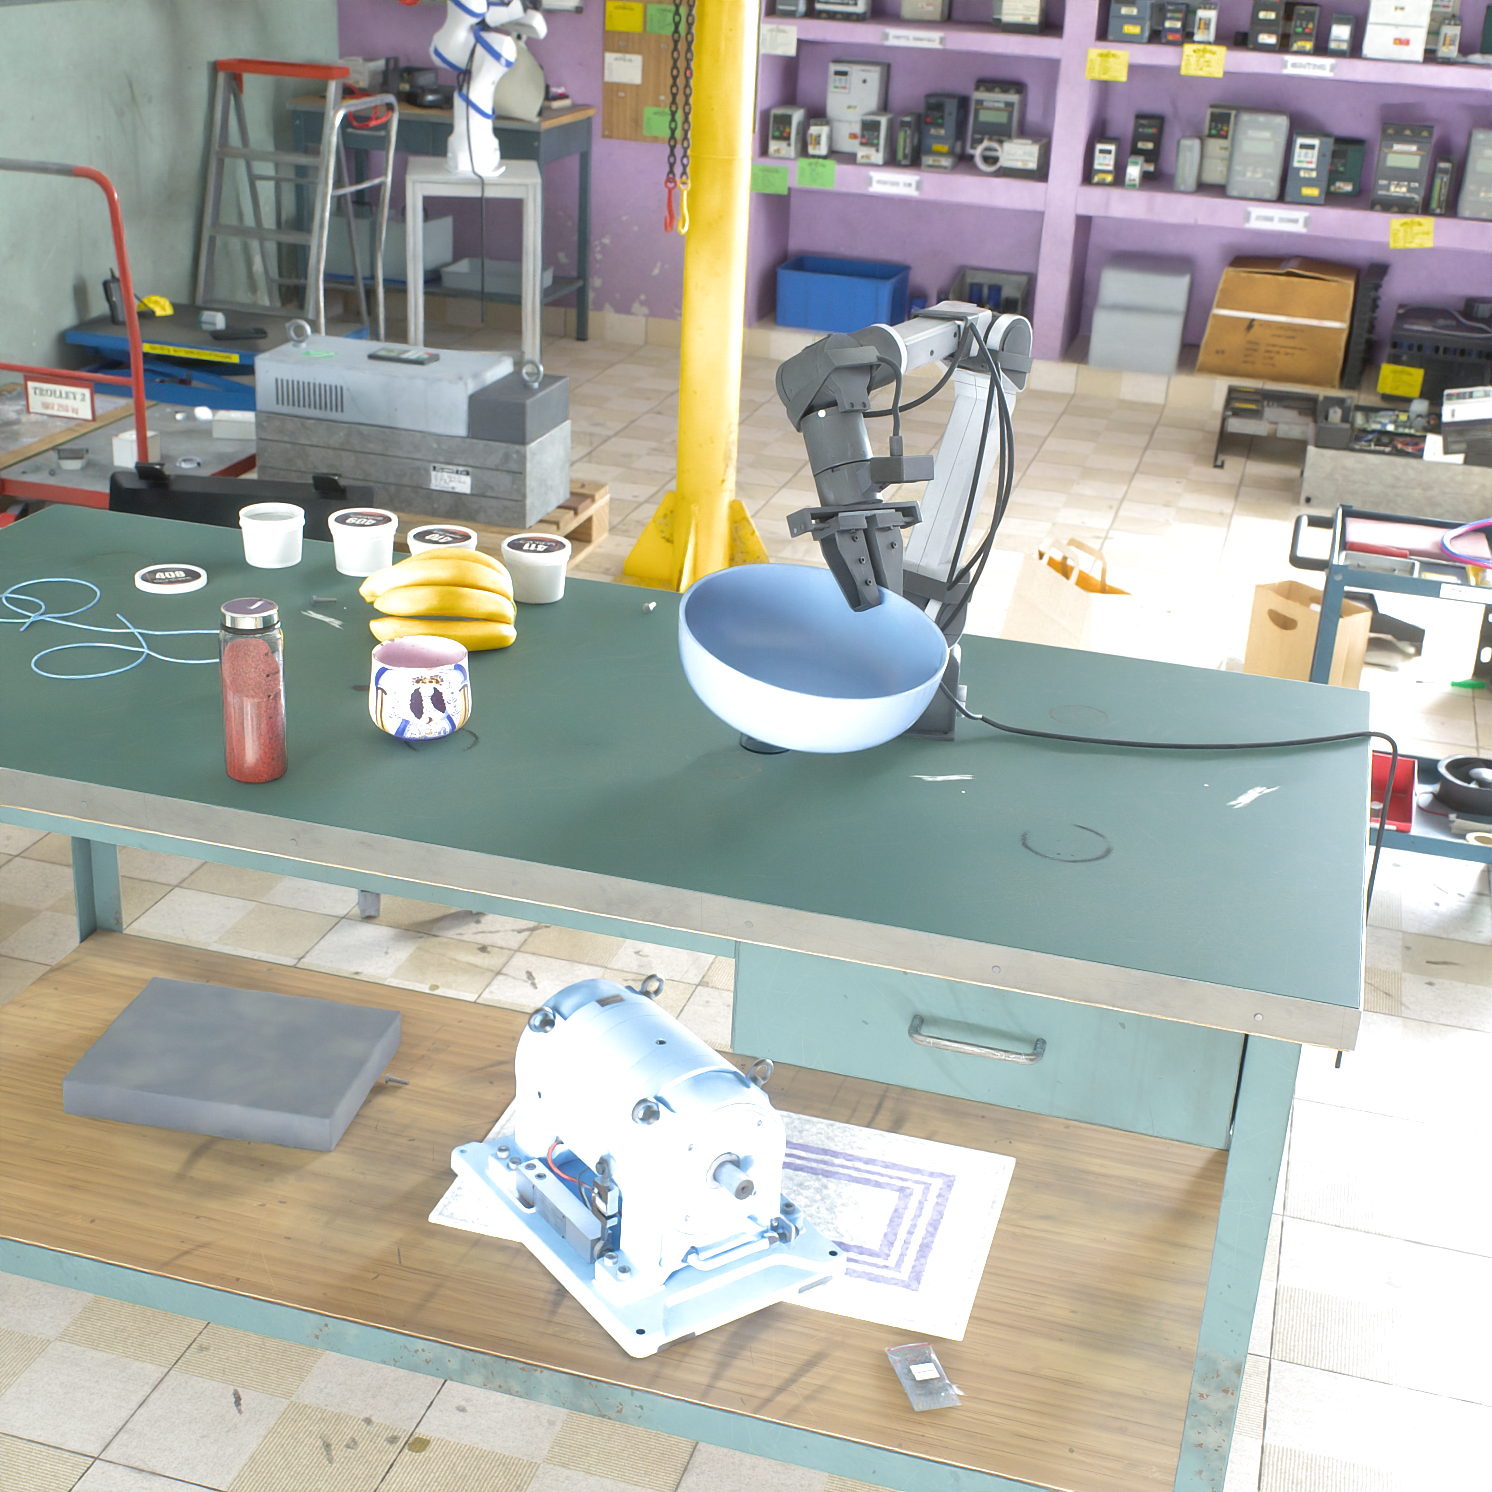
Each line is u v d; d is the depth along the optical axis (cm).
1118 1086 183.6
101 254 616.9
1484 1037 327.0
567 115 693.8
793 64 738.3
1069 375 707.1
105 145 610.3
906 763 213.4
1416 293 714.8
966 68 729.4
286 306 729.5
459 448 491.5
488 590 237.7
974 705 228.9
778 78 722.3
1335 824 204.8
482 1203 241.4
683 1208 222.2
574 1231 229.6
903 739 219.1
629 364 717.4
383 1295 226.2
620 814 198.9
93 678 223.7
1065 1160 255.9
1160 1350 224.0
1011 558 539.2
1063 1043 183.5
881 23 692.3
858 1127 259.6
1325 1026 172.8
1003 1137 259.9
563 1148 242.4
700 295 469.4
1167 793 209.7
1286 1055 179.7
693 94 455.7
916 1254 236.6
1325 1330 259.3
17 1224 234.4
